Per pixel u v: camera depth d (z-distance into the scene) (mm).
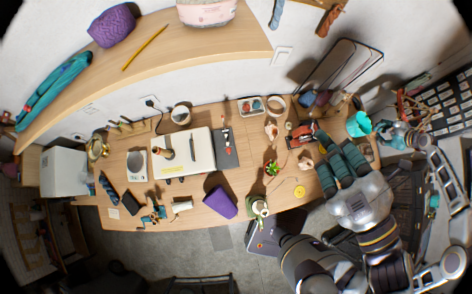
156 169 594
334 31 340
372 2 162
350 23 284
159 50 180
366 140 836
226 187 715
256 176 736
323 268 415
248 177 732
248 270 1349
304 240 711
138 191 672
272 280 1325
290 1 244
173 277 1219
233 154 736
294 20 314
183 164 608
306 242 681
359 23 271
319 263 461
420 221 598
